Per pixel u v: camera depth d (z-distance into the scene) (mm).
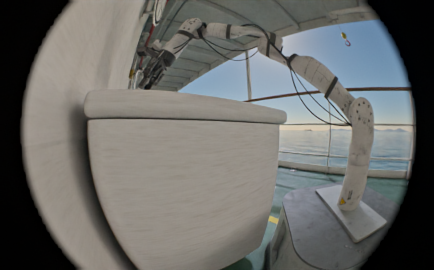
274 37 382
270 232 547
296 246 168
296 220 270
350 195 202
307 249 144
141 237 161
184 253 208
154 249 171
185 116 217
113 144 154
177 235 205
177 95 203
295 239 193
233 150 278
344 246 89
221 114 249
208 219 246
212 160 251
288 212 323
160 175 197
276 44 400
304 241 174
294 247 167
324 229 183
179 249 203
